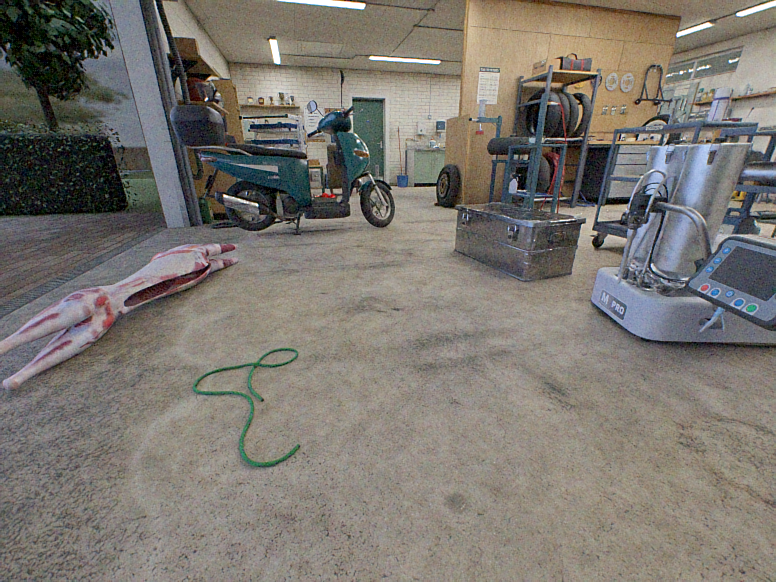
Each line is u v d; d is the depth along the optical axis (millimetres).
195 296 1763
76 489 735
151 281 1579
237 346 1292
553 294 1764
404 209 4690
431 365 1167
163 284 1802
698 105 6125
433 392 1033
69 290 1853
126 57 2954
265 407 975
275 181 2923
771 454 812
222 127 2868
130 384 1077
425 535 642
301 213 3170
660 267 1266
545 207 4806
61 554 614
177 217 3508
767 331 1226
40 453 826
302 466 787
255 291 1825
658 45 4807
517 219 1914
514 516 675
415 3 4296
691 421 915
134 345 1303
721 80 5803
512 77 4453
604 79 4768
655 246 1369
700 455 811
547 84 3994
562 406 972
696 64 6234
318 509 691
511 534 643
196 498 714
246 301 1698
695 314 1217
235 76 6966
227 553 615
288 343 1311
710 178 1098
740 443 844
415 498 712
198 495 721
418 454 818
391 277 2028
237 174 2845
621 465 786
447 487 735
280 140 4246
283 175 2909
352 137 2977
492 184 4596
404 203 5306
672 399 998
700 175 1113
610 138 5155
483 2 4047
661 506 693
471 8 4038
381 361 1192
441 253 2529
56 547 626
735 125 1946
